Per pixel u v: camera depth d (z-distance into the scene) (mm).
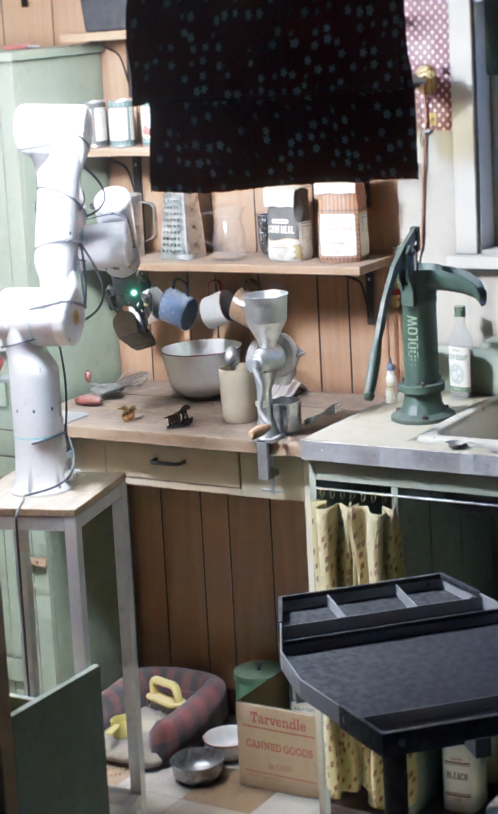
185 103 3151
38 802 3537
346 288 5027
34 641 4652
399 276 4490
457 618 3665
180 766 5083
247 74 3068
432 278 4496
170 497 5494
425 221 4855
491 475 4198
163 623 5593
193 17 3078
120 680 5436
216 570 5444
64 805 3610
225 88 3073
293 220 4895
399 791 3719
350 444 4397
